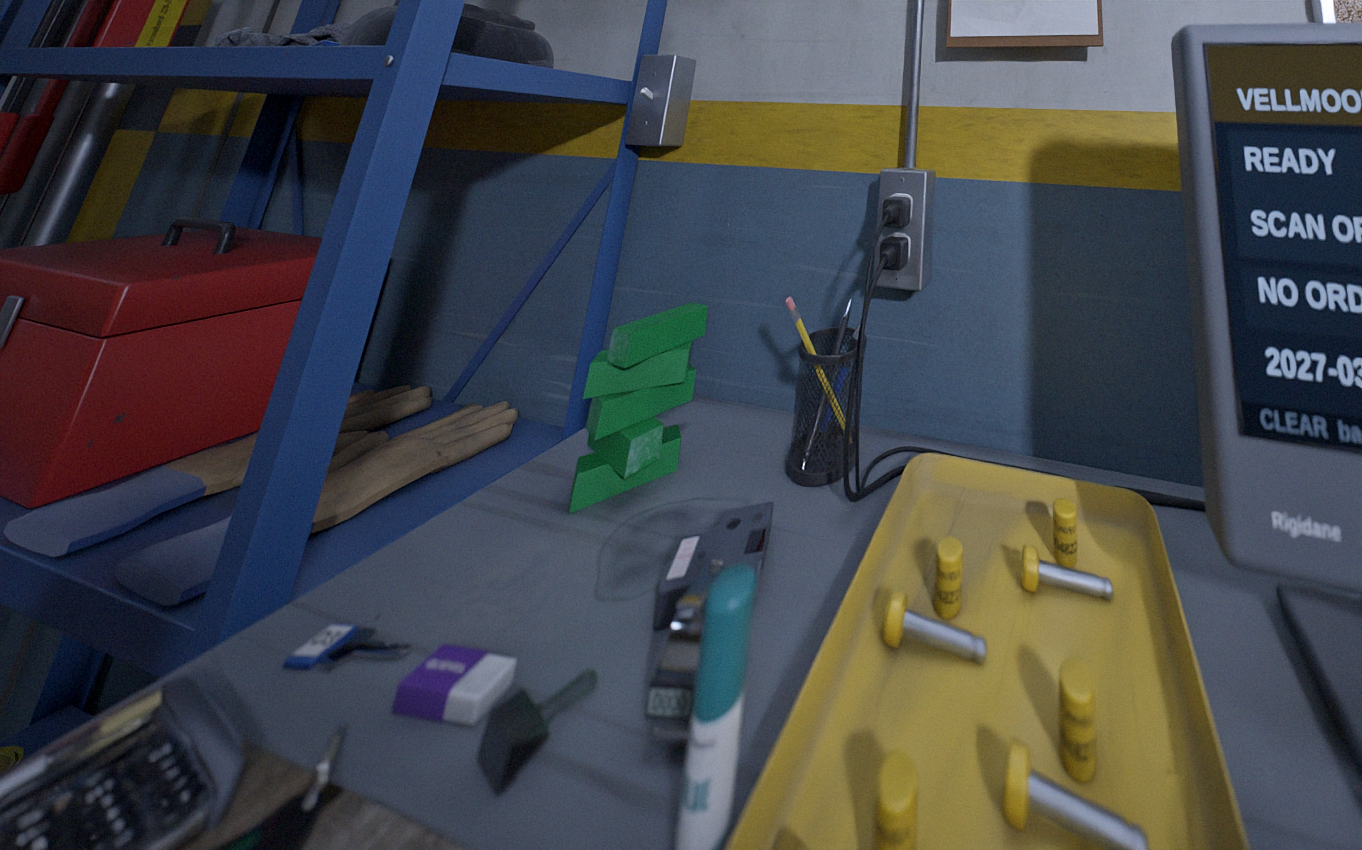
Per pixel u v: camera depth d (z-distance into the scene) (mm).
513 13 833
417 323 722
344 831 218
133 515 439
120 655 365
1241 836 211
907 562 370
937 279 577
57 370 493
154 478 475
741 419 554
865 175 628
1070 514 380
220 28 1003
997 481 444
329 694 272
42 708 662
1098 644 315
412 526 456
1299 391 296
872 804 234
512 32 634
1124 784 246
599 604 331
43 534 415
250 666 285
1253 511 288
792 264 620
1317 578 275
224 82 589
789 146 661
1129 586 358
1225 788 229
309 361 390
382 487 482
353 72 463
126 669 688
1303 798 246
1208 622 336
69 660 680
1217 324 314
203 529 422
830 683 280
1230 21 576
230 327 566
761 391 590
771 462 483
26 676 722
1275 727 276
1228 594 359
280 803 227
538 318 680
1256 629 333
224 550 363
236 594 353
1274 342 304
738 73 706
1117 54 595
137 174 944
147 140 963
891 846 205
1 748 585
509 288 702
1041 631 322
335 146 848
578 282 680
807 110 668
